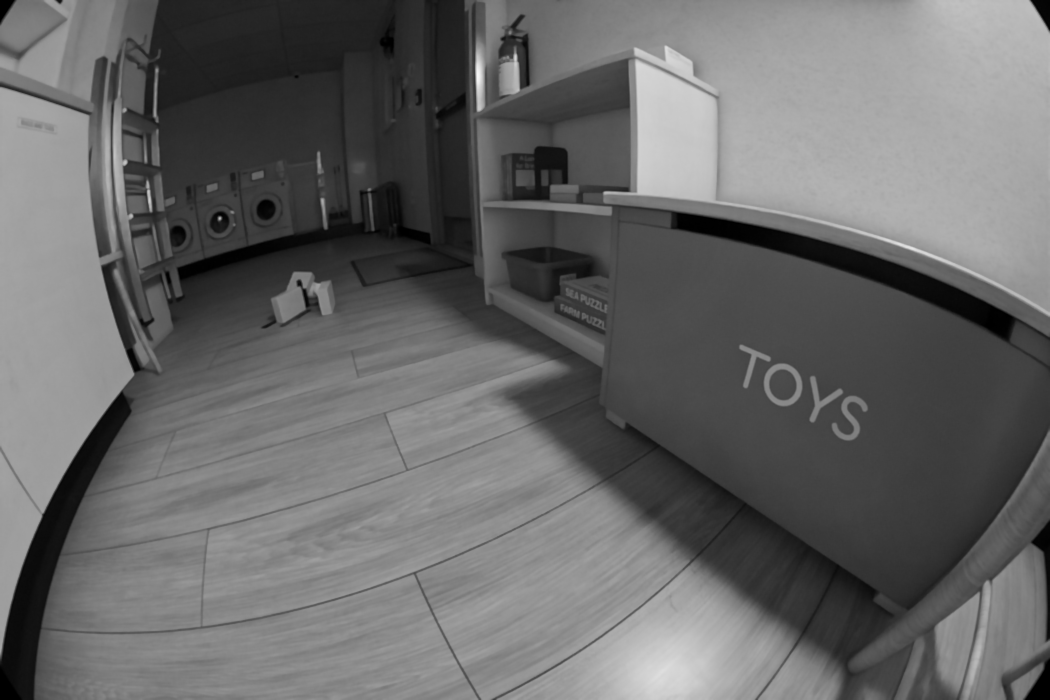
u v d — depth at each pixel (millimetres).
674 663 226
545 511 433
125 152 643
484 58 1119
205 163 3259
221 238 3336
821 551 268
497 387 724
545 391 705
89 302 372
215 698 126
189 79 2127
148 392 662
